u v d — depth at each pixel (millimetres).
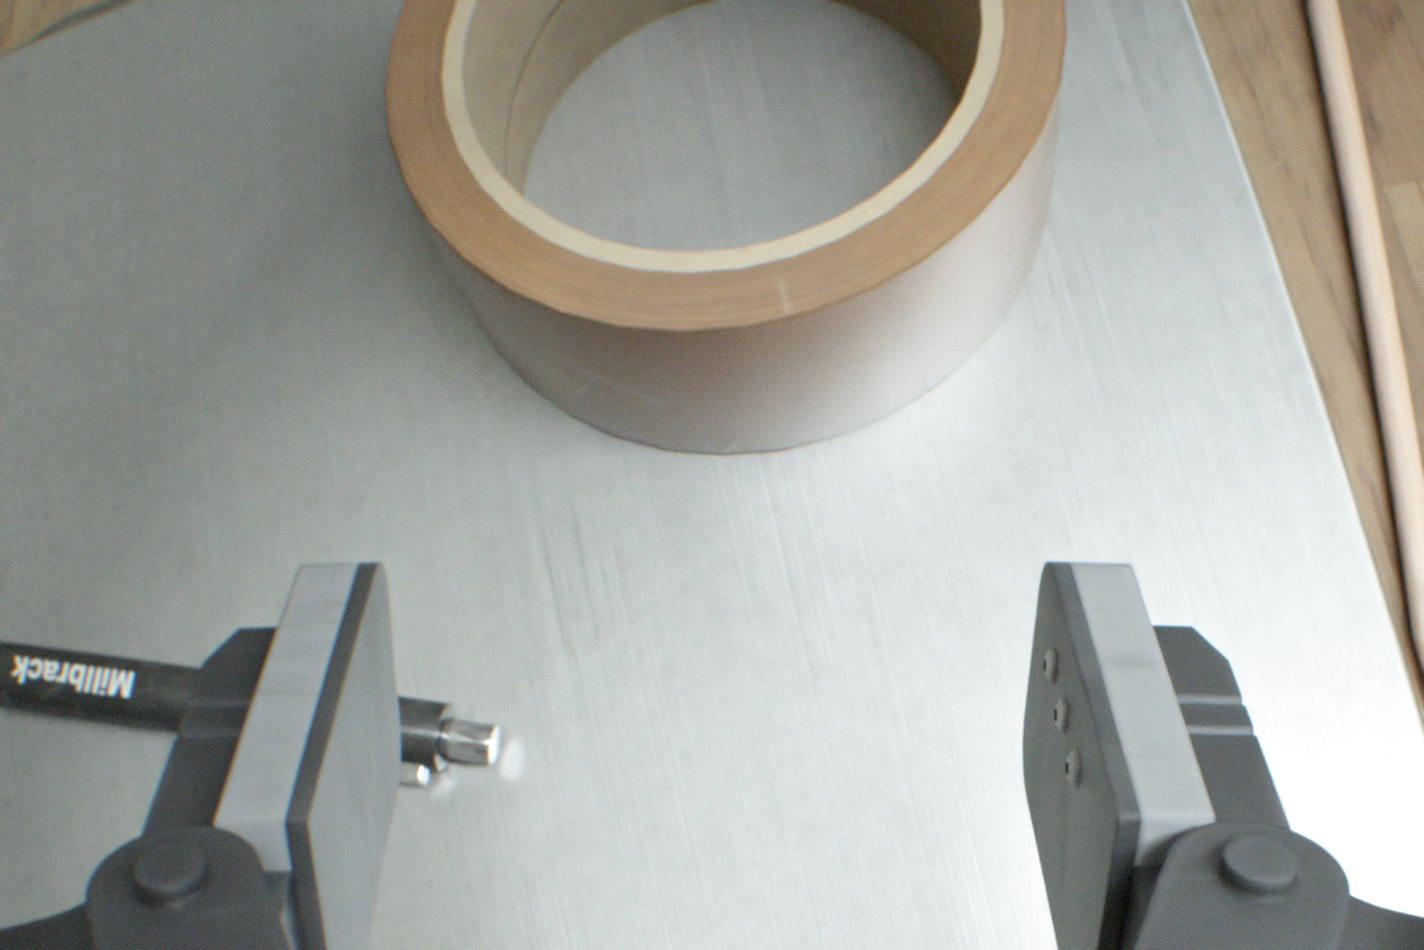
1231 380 309
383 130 309
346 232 306
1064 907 154
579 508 302
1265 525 307
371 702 149
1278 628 305
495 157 284
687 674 300
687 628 300
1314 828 301
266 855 126
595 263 257
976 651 302
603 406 290
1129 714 143
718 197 310
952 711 301
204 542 299
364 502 301
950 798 299
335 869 135
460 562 300
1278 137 418
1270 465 308
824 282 258
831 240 259
